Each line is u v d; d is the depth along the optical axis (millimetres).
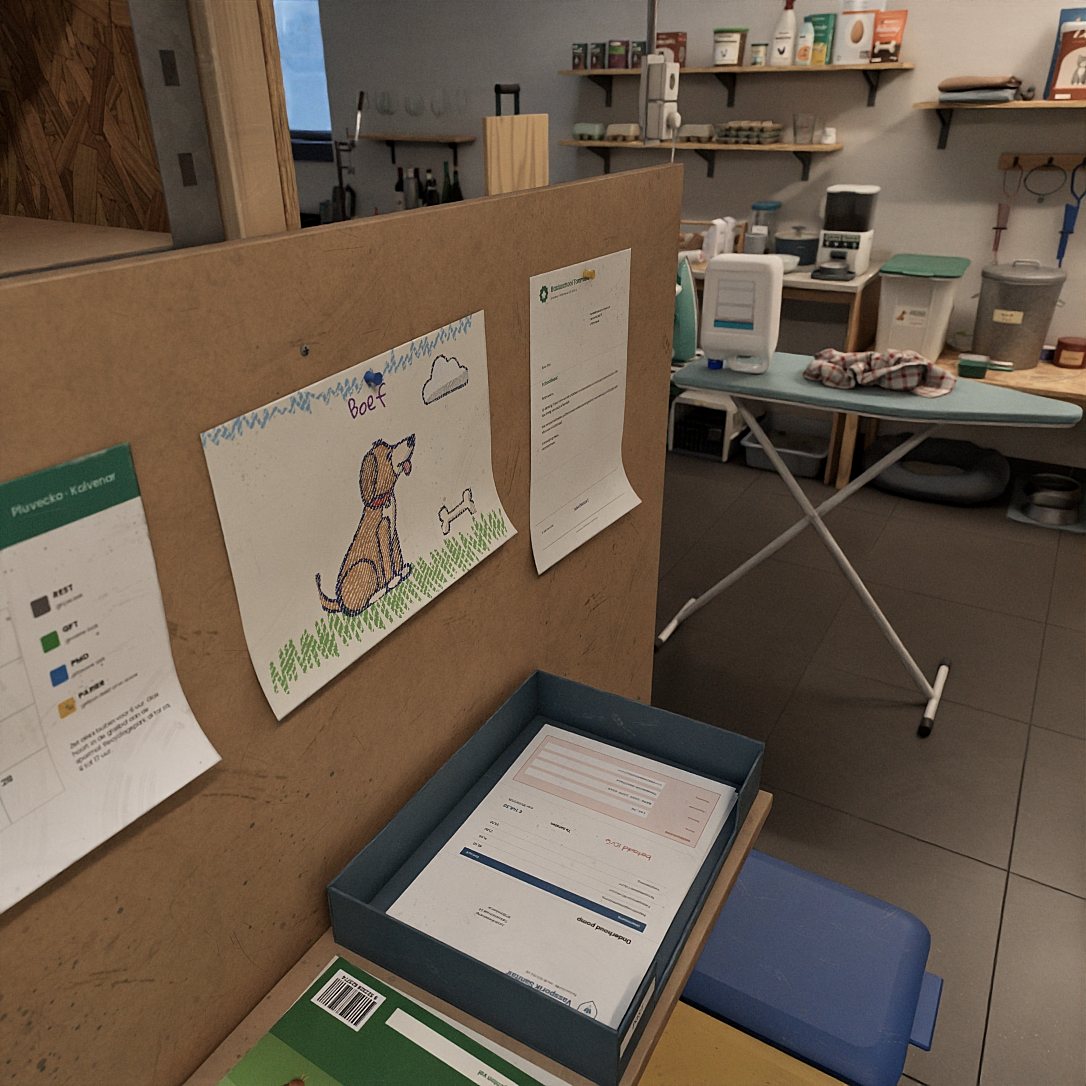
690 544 3512
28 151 667
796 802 2247
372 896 765
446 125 4921
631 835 826
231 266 515
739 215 4316
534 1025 638
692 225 4448
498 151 2676
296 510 603
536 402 854
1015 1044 1690
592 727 955
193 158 513
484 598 854
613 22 4270
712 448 4266
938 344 3654
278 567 600
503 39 4573
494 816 849
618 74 4350
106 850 531
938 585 3213
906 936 1305
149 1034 597
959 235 3886
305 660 636
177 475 514
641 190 952
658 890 770
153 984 589
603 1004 671
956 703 2605
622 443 1058
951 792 2278
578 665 1092
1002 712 2566
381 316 636
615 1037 597
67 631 474
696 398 4222
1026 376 3561
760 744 856
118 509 484
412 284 658
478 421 773
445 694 830
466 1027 659
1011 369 3483
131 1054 587
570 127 4571
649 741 924
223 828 613
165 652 535
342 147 5322
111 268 453
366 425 647
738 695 2640
